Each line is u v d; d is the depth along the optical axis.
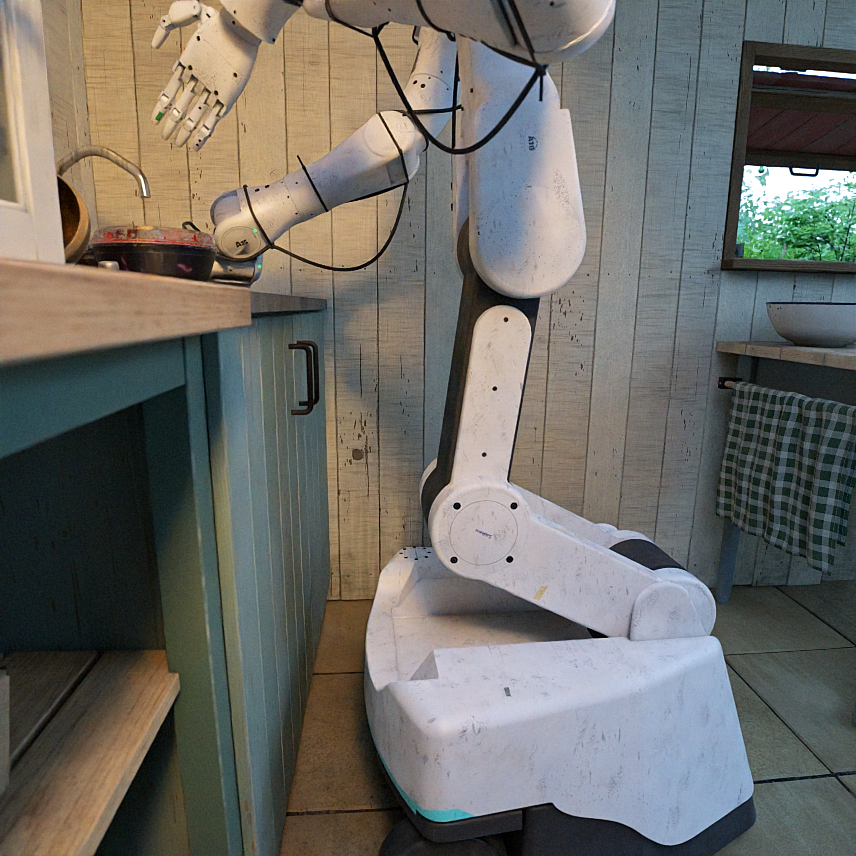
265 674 0.747
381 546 1.667
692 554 1.758
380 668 0.879
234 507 0.602
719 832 0.847
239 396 0.626
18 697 0.515
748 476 1.443
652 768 0.772
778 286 1.598
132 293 0.278
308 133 1.415
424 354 1.565
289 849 0.909
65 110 1.265
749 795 0.877
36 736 0.480
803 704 1.258
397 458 1.614
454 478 0.836
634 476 1.685
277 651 0.832
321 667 1.385
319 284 1.496
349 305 1.514
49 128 0.423
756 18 1.440
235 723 0.641
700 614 0.897
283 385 0.903
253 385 0.694
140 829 0.658
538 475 1.660
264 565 0.750
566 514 1.014
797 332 1.379
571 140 0.723
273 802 0.784
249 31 0.645
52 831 0.381
